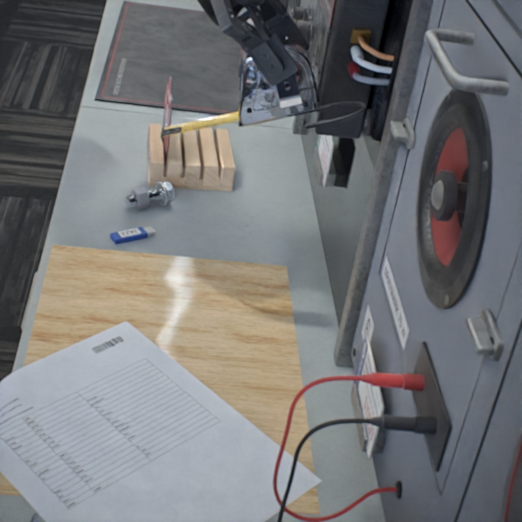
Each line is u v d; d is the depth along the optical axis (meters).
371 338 0.925
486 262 0.643
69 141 3.290
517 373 0.572
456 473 0.658
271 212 1.278
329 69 0.994
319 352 1.037
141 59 1.653
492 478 0.594
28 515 0.797
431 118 0.803
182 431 0.903
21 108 3.454
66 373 0.949
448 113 0.731
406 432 0.782
